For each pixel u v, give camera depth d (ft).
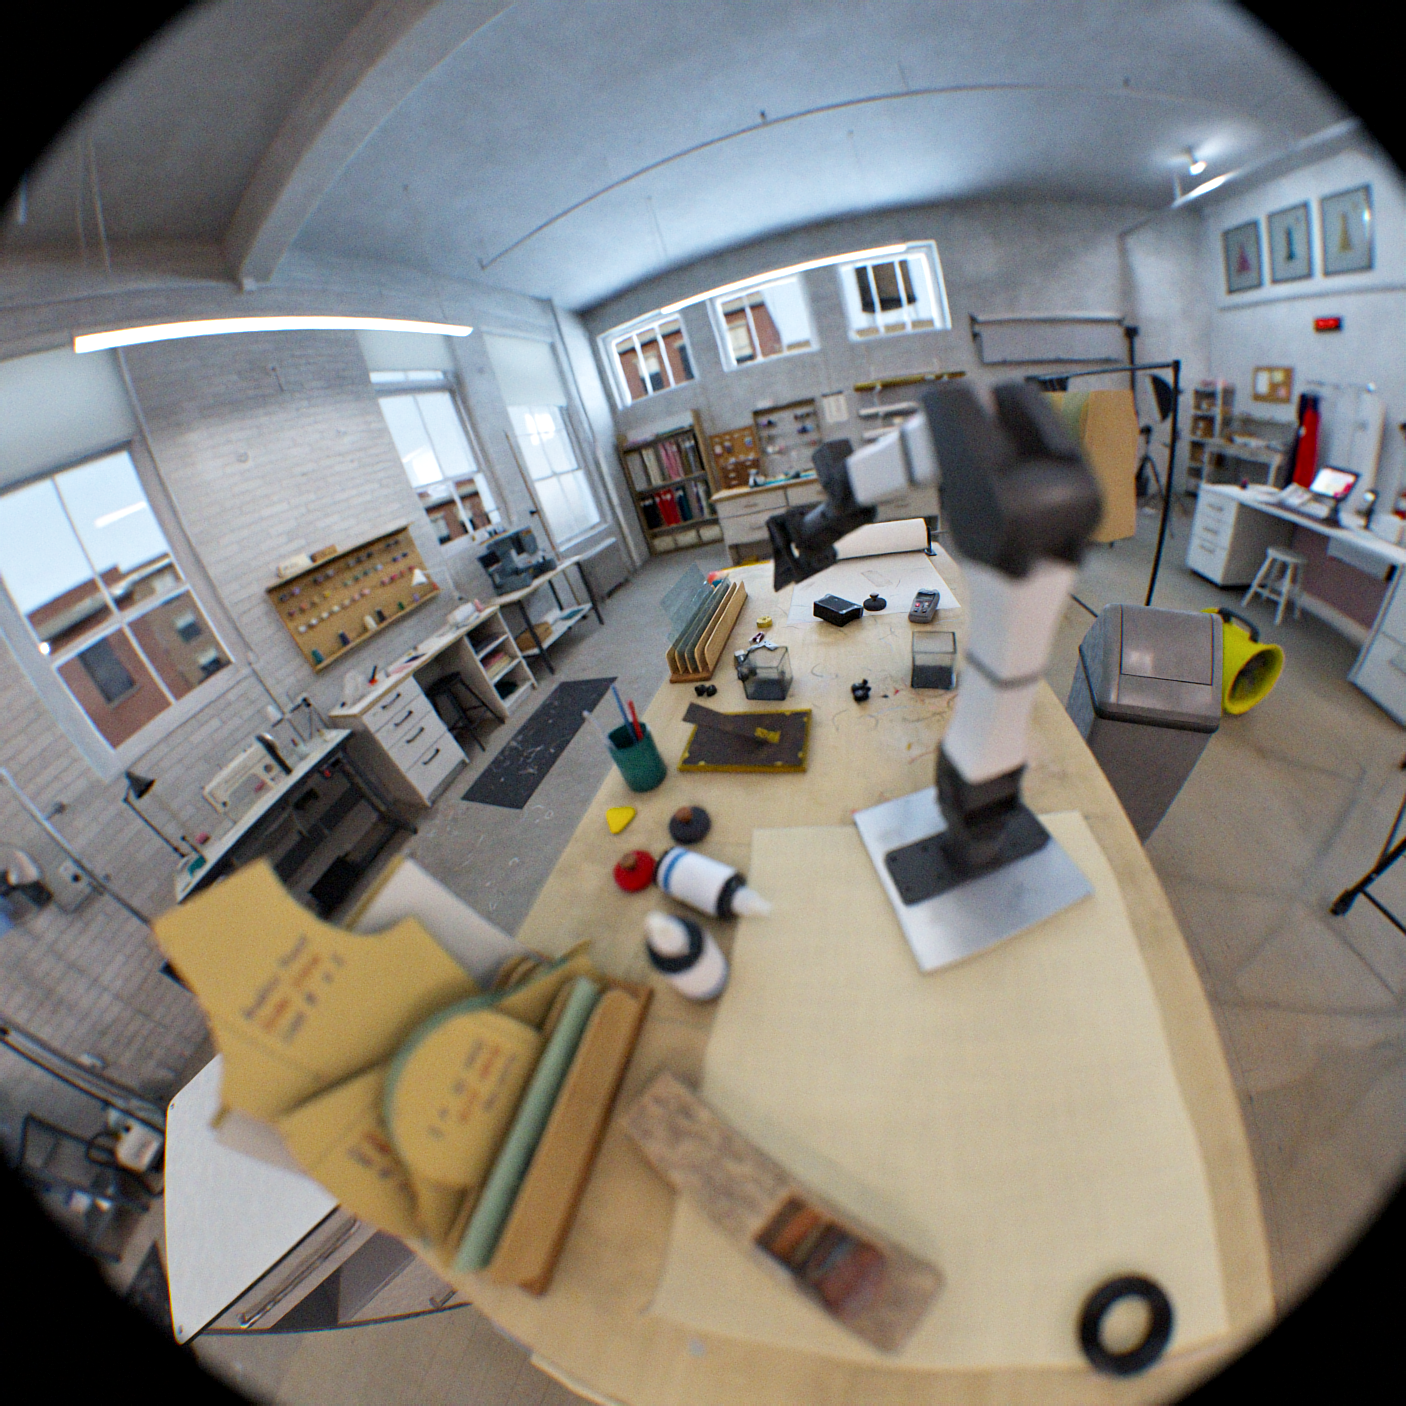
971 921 1.090
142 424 2.702
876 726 2.073
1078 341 10.482
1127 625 2.476
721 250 12.542
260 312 2.878
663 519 20.317
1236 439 7.775
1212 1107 0.336
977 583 0.796
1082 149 4.435
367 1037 0.666
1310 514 3.231
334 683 6.822
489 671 9.517
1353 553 2.255
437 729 7.664
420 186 4.536
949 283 11.316
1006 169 6.456
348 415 6.640
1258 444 6.943
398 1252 0.684
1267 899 1.856
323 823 5.766
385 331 7.131
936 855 1.310
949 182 7.785
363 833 7.047
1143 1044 0.571
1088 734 2.820
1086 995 0.763
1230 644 3.398
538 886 5.148
